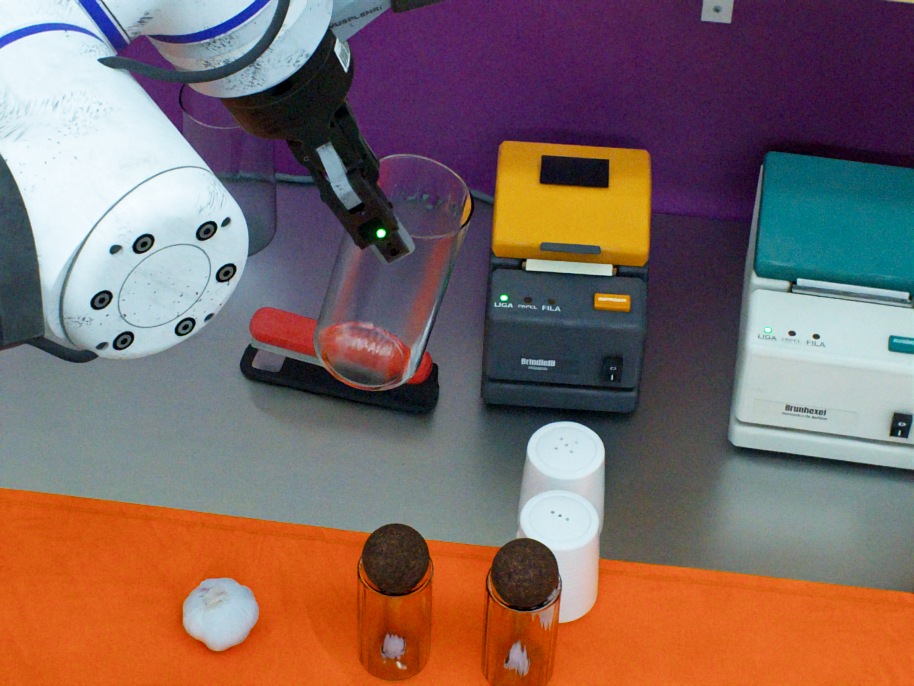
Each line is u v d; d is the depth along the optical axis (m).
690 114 1.942
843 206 1.812
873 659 1.713
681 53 1.900
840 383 1.764
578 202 1.830
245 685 1.683
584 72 1.925
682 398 1.871
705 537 1.782
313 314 1.919
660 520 1.791
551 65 1.923
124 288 1.139
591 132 1.968
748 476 1.821
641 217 1.824
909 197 1.825
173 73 1.198
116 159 1.137
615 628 1.724
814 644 1.720
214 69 1.203
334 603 1.732
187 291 1.165
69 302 1.131
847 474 1.825
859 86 1.902
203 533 1.770
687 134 1.957
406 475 1.813
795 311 1.779
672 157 1.976
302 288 1.937
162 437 1.831
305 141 1.377
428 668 1.697
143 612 1.722
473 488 1.806
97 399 1.855
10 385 1.862
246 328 1.907
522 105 1.956
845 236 1.799
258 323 1.842
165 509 1.784
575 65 1.921
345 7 1.350
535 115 1.962
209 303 1.179
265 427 1.840
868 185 1.836
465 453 1.829
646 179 1.844
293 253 1.963
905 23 1.854
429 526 1.782
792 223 1.805
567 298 1.798
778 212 1.809
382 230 1.407
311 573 1.749
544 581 1.607
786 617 1.735
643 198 1.832
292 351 1.851
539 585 1.606
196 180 1.141
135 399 1.856
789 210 1.810
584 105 1.949
